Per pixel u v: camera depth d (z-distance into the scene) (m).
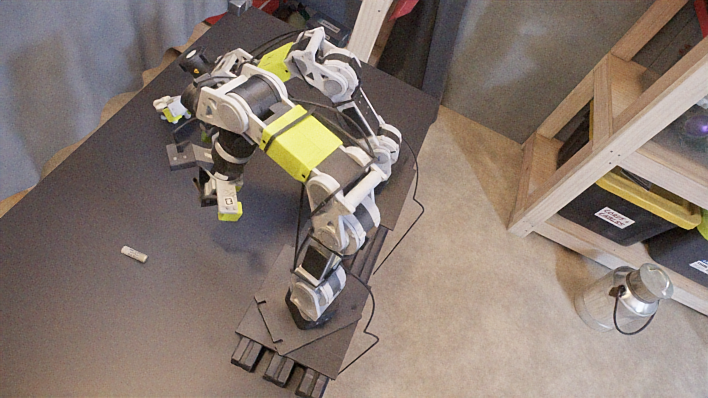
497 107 2.440
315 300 0.729
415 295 1.845
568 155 2.226
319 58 0.865
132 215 0.910
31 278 0.794
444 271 1.950
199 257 0.903
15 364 0.720
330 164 0.539
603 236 2.126
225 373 0.802
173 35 1.163
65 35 0.790
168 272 0.869
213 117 0.567
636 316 1.829
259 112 0.544
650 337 2.080
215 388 0.784
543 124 2.371
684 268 2.094
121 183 0.941
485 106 2.462
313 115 0.567
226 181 0.673
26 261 0.807
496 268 2.040
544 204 1.963
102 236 0.870
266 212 1.003
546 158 2.327
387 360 1.664
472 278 1.972
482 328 1.852
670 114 1.468
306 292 0.724
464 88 2.421
